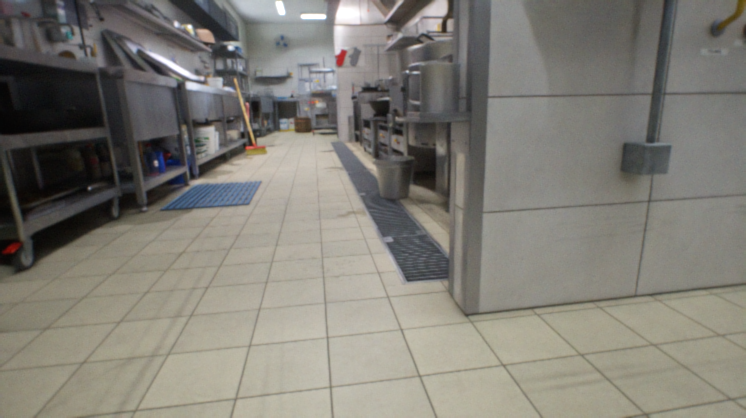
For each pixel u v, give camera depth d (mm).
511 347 1000
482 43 970
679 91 1086
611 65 1037
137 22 4074
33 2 2561
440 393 846
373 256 1640
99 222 2266
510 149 1050
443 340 1038
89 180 2710
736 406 781
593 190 1118
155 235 1996
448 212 2285
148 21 3980
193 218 2302
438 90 1009
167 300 1298
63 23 2565
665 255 1212
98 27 3361
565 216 1124
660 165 1041
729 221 1220
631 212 1155
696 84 1089
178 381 903
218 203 2606
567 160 1083
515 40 982
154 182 2625
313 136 8966
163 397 853
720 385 841
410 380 890
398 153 3857
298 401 833
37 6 2598
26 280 1482
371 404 820
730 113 1128
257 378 909
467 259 1107
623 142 1097
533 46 993
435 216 2209
